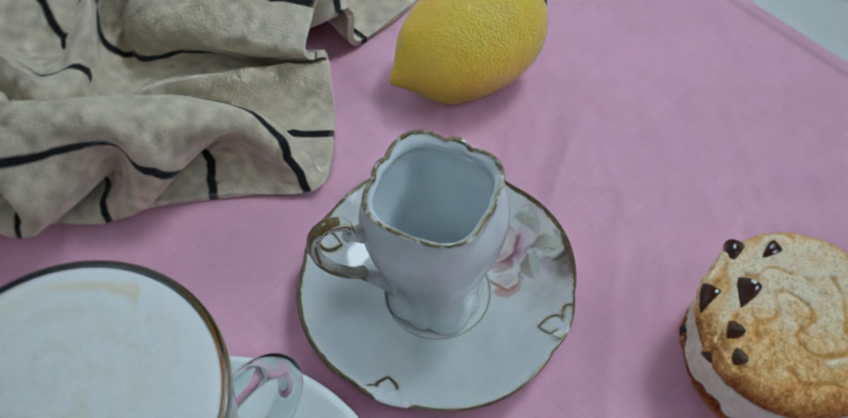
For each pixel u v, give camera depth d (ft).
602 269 1.414
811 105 1.578
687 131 1.550
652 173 1.506
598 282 1.403
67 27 1.624
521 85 1.604
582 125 1.558
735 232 1.447
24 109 1.272
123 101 1.318
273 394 1.244
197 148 1.385
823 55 1.636
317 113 1.545
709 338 1.192
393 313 1.350
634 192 1.487
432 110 1.577
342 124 1.562
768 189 1.489
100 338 0.778
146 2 1.538
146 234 1.451
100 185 1.451
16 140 1.272
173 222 1.463
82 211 1.423
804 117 1.564
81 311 0.791
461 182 1.268
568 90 1.598
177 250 1.436
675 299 1.387
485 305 1.362
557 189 1.491
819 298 1.192
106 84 1.583
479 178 1.241
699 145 1.535
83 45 1.471
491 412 1.296
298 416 1.233
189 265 1.422
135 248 1.438
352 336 1.319
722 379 1.183
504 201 1.171
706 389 1.246
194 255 1.431
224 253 1.433
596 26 1.675
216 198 1.482
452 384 1.276
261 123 1.411
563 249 1.366
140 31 1.554
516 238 1.402
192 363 0.766
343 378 1.259
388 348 1.317
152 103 1.329
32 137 1.273
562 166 1.515
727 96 1.589
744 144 1.536
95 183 1.389
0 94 1.343
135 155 1.320
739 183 1.495
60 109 1.279
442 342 1.326
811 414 1.143
